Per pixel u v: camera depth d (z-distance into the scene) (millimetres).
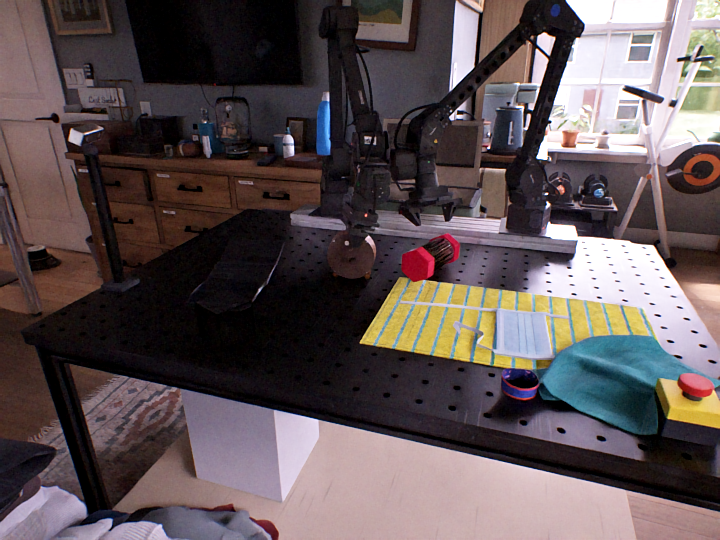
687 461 640
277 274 1207
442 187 1191
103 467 1677
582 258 1283
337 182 1484
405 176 1171
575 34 1163
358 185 1091
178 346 907
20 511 595
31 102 3168
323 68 2422
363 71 2360
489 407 741
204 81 2493
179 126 2845
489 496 1281
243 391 847
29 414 1942
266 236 1467
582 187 3624
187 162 2294
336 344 908
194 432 1272
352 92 1113
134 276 1204
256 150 2549
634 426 697
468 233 1384
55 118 3138
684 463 636
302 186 2162
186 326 975
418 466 1377
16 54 3061
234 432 1221
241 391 849
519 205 1334
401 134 2293
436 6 2144
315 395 782
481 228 1392
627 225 3624
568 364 822
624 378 767
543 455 689
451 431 724
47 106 3135
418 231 1437
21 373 2198
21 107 3215
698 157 3052
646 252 1317
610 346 856
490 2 2779
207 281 1164
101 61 2858
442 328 954
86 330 965
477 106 3014
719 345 2353
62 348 948
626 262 1255
